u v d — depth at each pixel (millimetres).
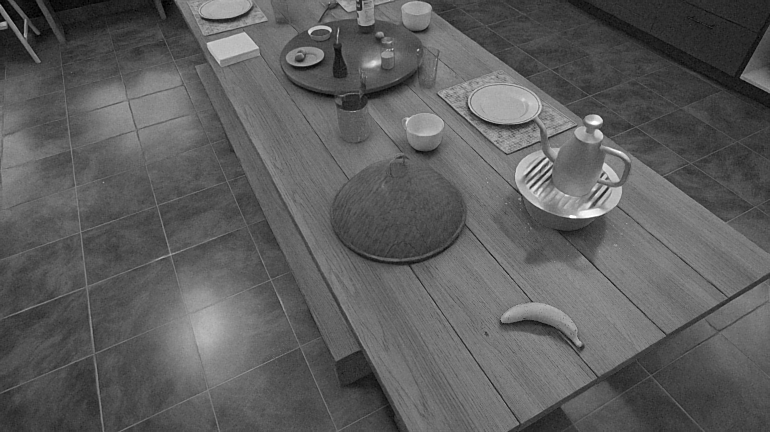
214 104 2115
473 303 1021
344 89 1520
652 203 1198
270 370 1732
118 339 1839
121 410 1652
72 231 2230
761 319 1798
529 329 975
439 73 1642
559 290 1035
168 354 1789
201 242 2156
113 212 2305
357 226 1114
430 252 1102
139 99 2963
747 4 2522
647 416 1576
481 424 852
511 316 967
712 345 1735
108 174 2495
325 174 1314
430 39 1806
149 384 1712
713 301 1003
